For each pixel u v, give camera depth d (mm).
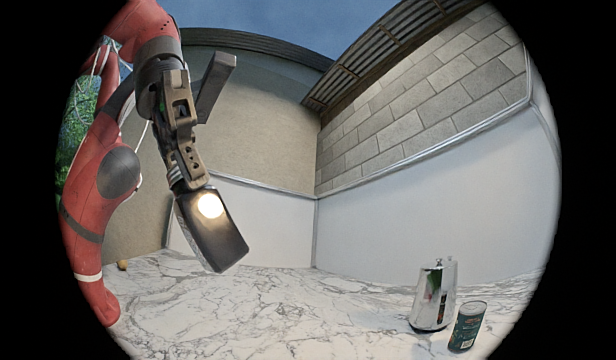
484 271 258
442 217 546
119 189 132
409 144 872
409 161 769
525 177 168
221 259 105
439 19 515
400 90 983
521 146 186
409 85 901
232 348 150
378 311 366
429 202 633
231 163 1471
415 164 756
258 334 231
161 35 75
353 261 966
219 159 1416
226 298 396
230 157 1482
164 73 68
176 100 82
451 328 127
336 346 202
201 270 618
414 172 754
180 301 249
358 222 1044
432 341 121
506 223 234
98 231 71
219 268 100
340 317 357
